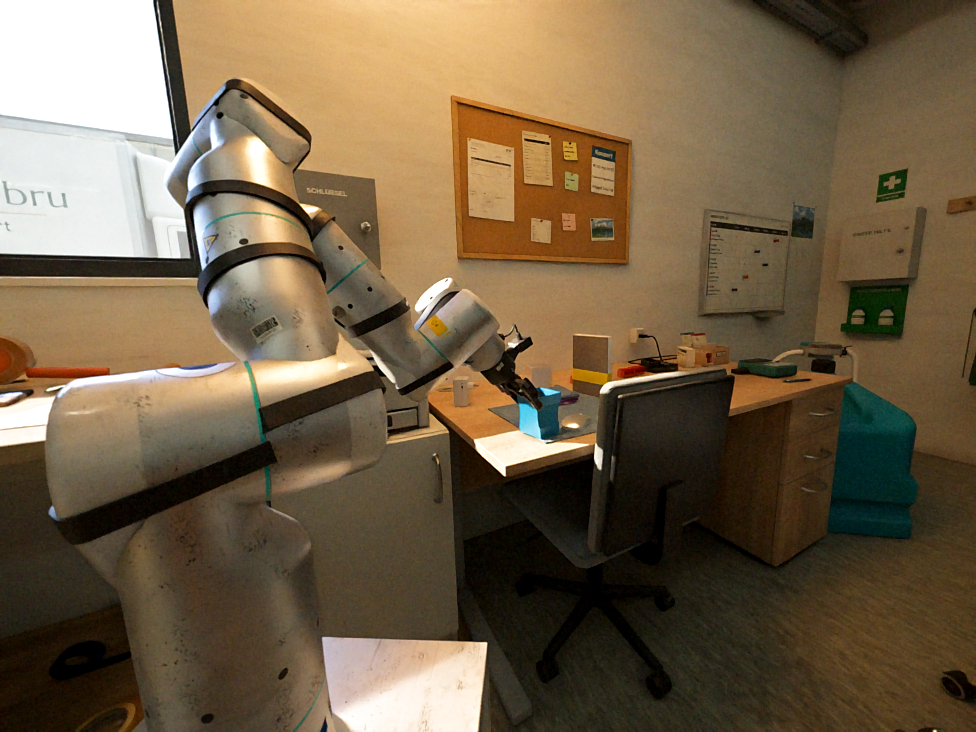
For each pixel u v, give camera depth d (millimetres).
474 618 1191
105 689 821
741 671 1041
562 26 1555
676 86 1898
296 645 298
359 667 470
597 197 1736
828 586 1336
